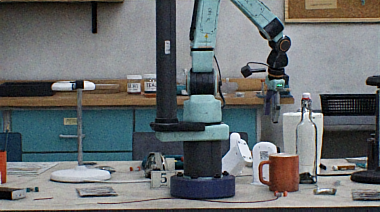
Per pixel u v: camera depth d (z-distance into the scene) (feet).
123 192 9.673
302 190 9.731
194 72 9.356
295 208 8.819
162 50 9.168
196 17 9.398
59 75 17.349
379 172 10.264
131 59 17.373
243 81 17.406
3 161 10.254
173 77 9.203
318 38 17.457
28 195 9.526
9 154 12.534
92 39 17.330
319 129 10.770
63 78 17.354
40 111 15.668
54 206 8.917
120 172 11.048
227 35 17.402
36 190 9.748
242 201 9.123
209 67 9.334
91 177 10.300
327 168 11.272
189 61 17.408
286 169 9.589
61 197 9.400
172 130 9.177
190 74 9.345
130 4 17.316
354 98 16.394
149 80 17.352
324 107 16.682
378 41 17.495
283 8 17.406
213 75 9.334
